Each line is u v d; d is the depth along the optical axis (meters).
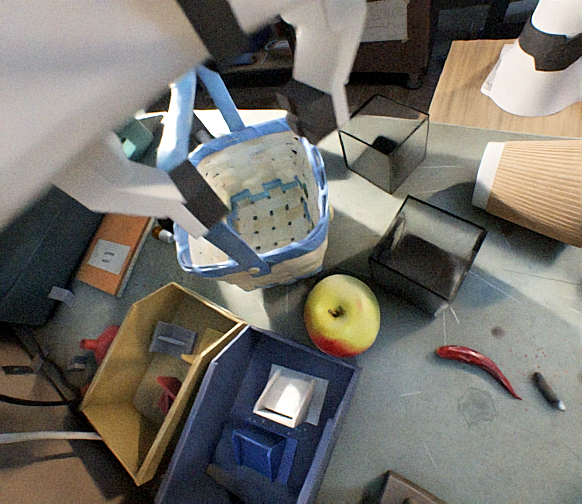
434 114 0.555
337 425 0.215
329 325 0.248
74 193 0.053
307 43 0.077
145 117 0.560
